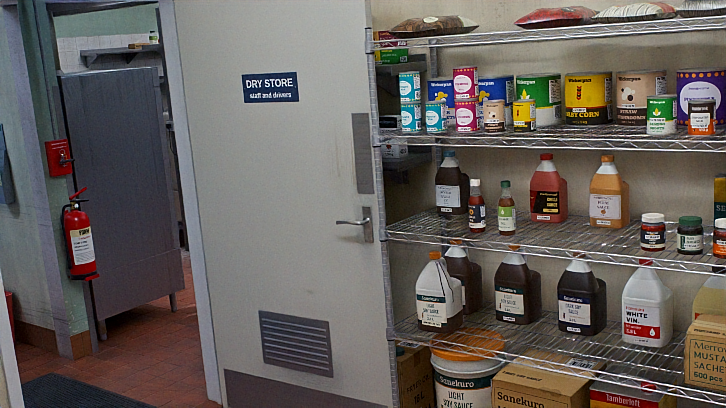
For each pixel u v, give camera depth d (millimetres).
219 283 3750
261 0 3256
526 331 2976
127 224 5043
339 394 3473
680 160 2769
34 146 4490
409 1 3291
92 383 4366
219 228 3672
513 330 2995
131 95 5008
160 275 5276
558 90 2830
